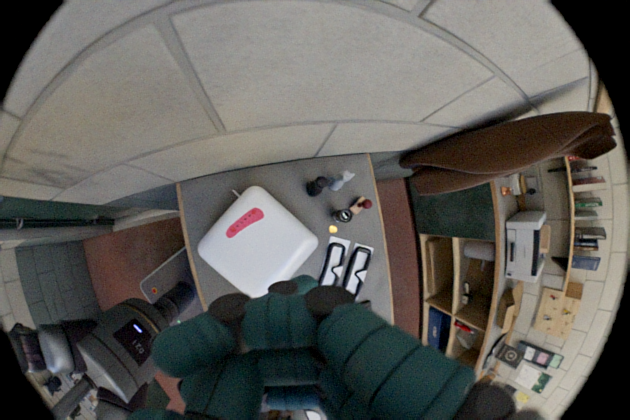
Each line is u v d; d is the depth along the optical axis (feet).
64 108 0.199
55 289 1.693
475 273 3.683
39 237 1.060
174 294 2.736
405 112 0.968
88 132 0.391
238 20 0.286
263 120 0.857
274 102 0.720
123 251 3.700
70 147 0.374
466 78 0.551
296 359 0.265
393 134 1.364
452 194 3.596
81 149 0.443
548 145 0.497
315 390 0.277
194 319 0.225
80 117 0.295
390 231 5.203
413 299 5.355
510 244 2.339
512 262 2.318
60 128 0.246
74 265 2.739
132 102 0.413
